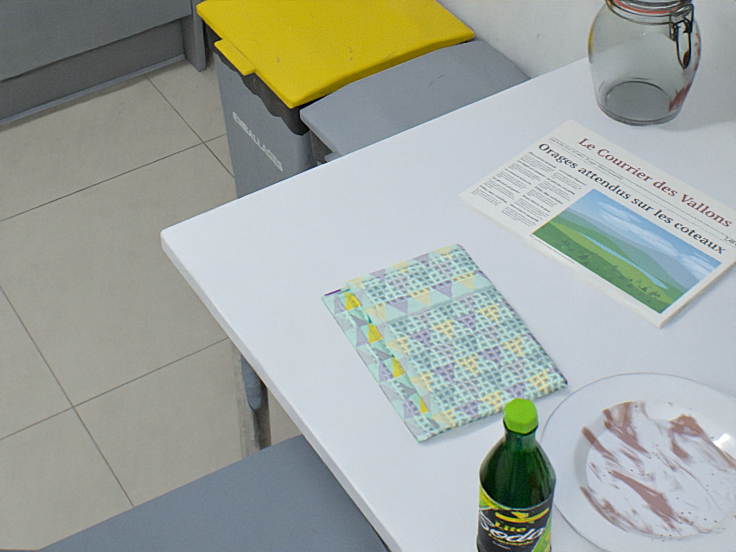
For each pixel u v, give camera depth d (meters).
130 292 2.751
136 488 2.390
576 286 1.677
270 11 2.495
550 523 1.293
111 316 2.703
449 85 2.309
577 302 1.656
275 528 1.768
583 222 1.749
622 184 1.801
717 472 1.456
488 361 1.576
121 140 3.118
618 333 1.616
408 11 2.484
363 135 2.228
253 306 1.671
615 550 1.371
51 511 2.360
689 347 1.596
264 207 1.806
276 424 2.485
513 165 1.838
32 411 2.528
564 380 1.550
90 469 2.424
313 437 1.524
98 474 2.415
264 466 1.842
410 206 1.797
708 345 1.597
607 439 1.494
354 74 2.353
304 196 1.819
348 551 1.736
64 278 2.788
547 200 1.783
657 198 1.778
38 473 2.422
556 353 1.596
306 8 2.498
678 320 1.628
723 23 1.959
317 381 1.577
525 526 1.269
